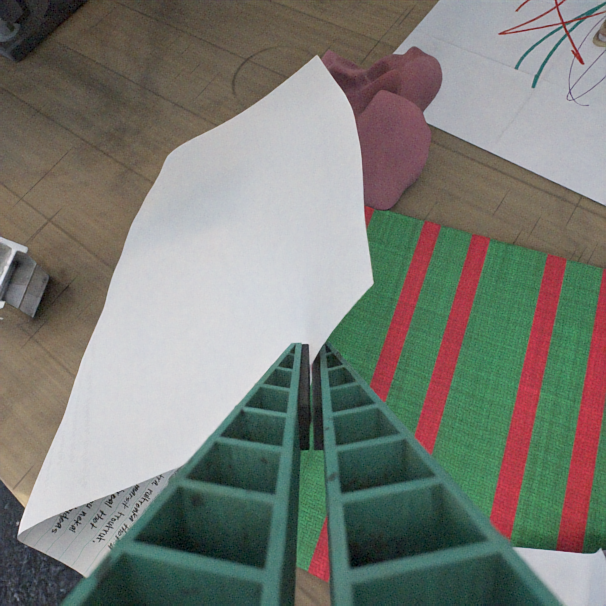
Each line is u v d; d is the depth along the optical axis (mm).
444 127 246
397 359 198
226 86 284
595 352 187
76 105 297
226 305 149
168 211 199
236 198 176
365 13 293
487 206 224
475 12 277
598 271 201
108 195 262
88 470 146
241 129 220
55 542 172
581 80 245
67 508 142
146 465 139
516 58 258
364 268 67
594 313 194
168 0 328
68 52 320
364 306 210
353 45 282
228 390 133
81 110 294
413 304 207
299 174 137
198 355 149
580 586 133
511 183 227
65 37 327
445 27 276
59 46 324
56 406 214
